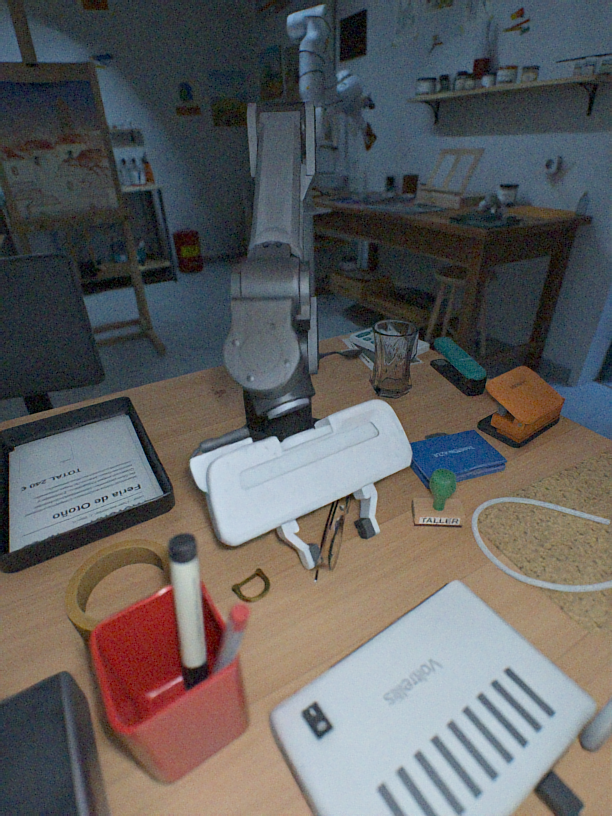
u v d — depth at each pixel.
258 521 0.347
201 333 2.915
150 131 3.863
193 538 0.259
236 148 4.289
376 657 0.288
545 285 2.040
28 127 2.018
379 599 0.363
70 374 1.076
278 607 0.359
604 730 0.233
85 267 2.428
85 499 0.467
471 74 2.002
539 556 0.390
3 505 0.461
